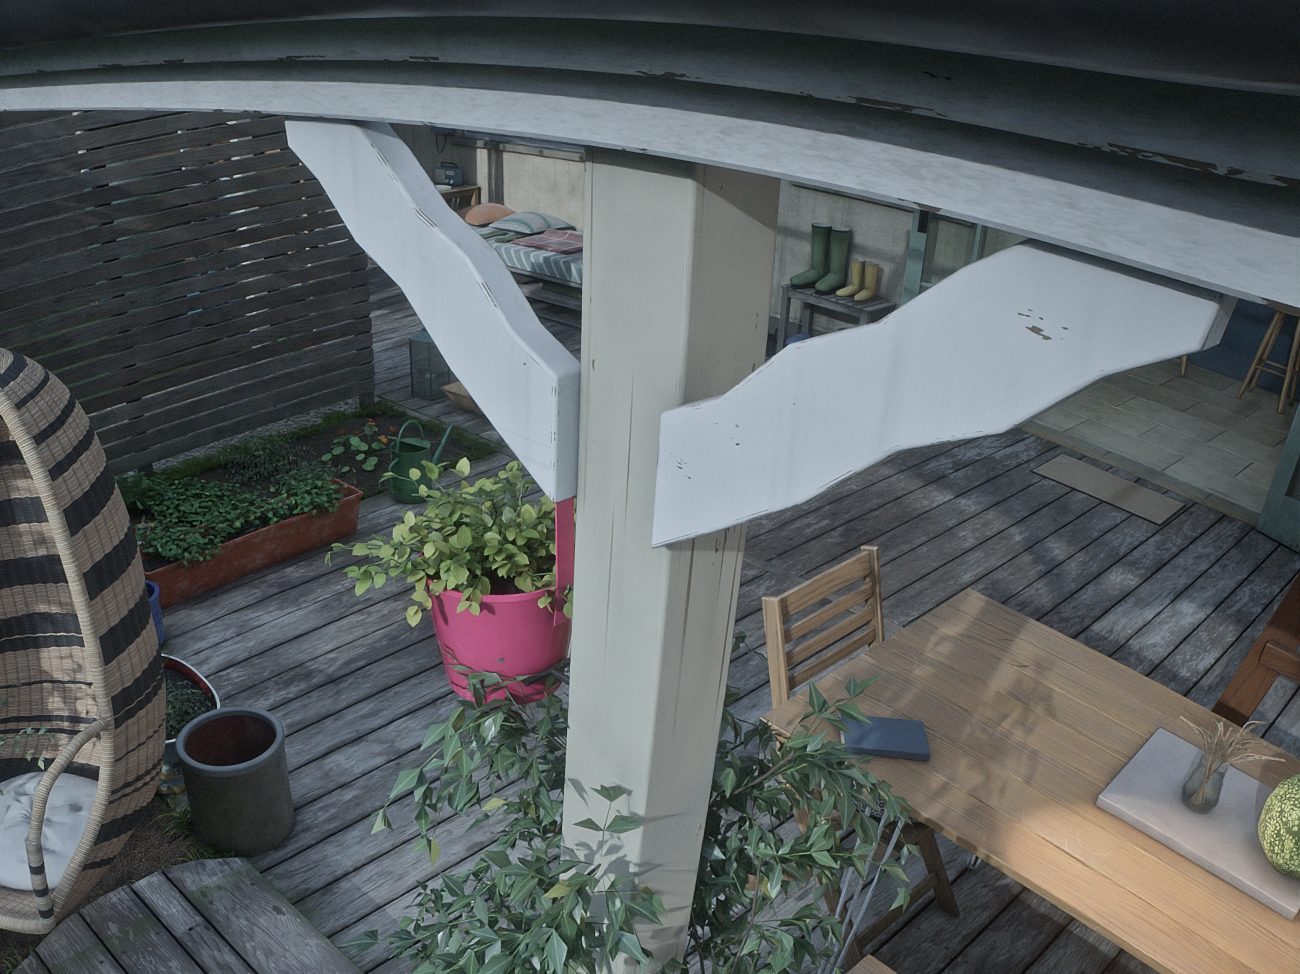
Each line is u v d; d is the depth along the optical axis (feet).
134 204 14.487
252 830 10.311
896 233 18.077
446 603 3.587
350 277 17.277
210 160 14.779
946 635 8.333
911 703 7.670
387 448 17.617
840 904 8.090
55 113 13.083
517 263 22.634
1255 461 17.297
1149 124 1.255
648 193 2.354
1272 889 5.963
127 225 14.603
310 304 17.115
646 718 3.227
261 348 17.020
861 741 7.255
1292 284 1.308
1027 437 17.746
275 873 10.327
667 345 2.539
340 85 2.740
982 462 16.827
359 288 17.491
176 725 10.922
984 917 9.418
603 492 2.950
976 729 7.415
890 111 1.675
